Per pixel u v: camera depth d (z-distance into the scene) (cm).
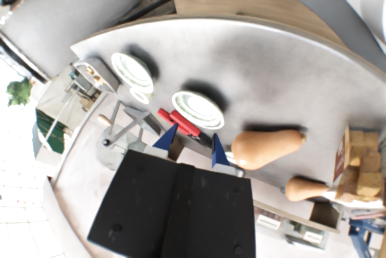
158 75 20.6
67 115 356.5
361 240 14.9
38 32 24.4
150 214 7.7
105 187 77.1
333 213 28.3
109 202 7.3
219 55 11.9
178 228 6.7
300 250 40.6
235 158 20.0
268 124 17.7
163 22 10.7
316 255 35.8
